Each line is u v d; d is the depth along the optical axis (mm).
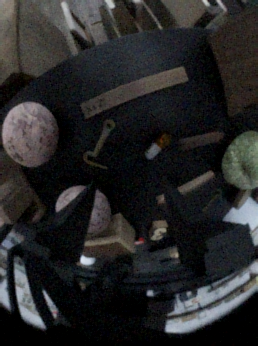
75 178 195
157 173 187
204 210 209
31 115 111
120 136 174
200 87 149
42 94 159
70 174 193
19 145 105
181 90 153
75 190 157
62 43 478
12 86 203
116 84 155
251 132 118
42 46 275
